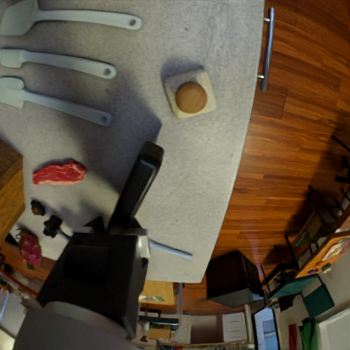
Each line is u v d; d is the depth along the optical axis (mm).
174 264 425
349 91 731
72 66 169
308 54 667
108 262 111
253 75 183
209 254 394
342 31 504
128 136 236
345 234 869
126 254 128
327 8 441
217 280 1538
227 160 253
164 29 156
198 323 3270
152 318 1250
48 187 294
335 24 493
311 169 1097
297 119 903
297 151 1025
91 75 186
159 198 297
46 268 2439
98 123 217
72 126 225
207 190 285
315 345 899
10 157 228
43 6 111
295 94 819
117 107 212
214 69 183
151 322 1317
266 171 1124
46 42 149
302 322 1276
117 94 202
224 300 1494
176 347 2563
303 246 1681
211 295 1450
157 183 279
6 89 169
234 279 1435
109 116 212
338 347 670
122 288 97
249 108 208
